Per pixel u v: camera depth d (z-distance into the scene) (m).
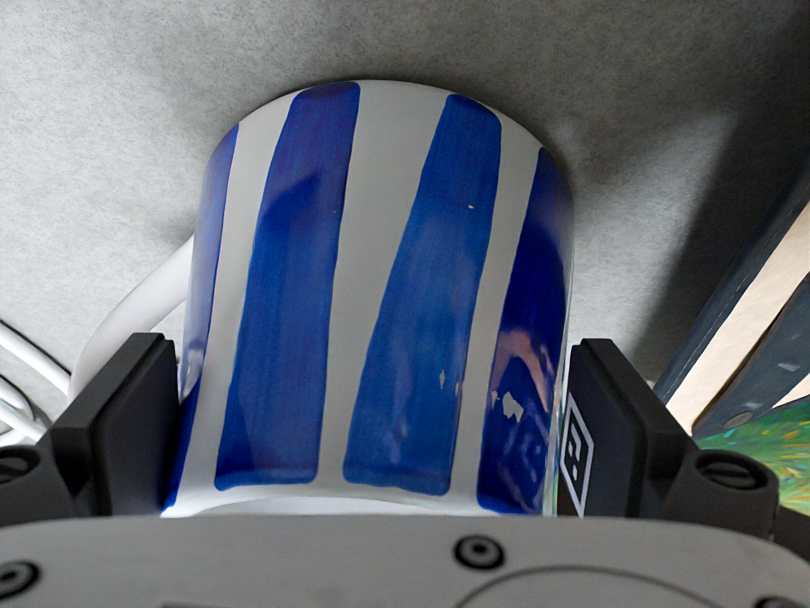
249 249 0.149
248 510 0.181
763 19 0.149
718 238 0.205
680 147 0.178
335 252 0.140
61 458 0.107
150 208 0.210
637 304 0.234
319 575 0.068
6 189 0.208
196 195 0.204
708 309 0.170
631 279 0.223
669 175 0.186
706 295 0.228
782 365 0.206
